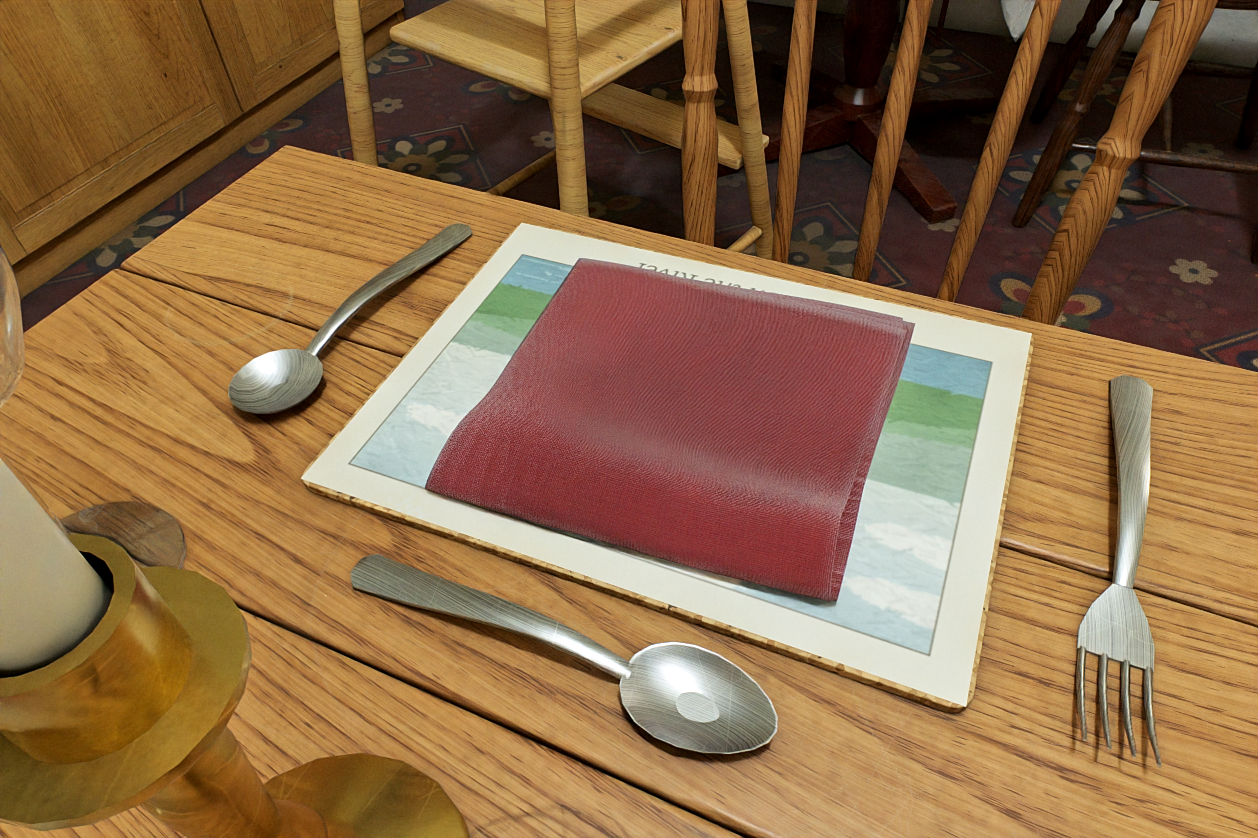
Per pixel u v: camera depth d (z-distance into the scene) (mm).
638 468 371
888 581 348
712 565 347
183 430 427
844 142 1986
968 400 413
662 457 380
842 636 332
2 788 157
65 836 299
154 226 1880
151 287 505
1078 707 310
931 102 1994
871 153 1911
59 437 427
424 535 378
